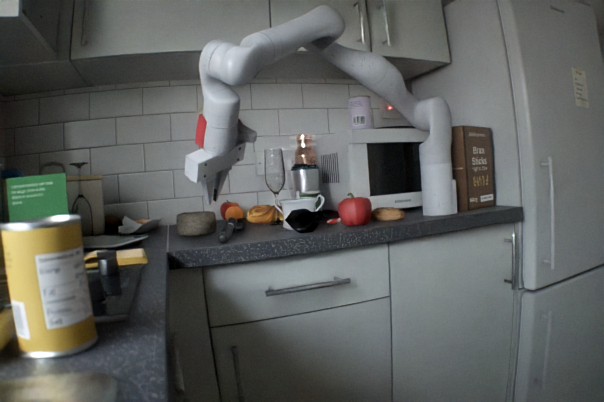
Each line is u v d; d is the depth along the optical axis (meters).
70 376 0.230
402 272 1.016
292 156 1.477
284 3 1.159
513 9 1.078
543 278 1.119
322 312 0.943
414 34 1.317
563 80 1.158
